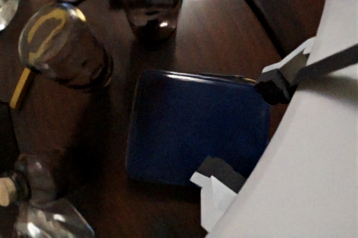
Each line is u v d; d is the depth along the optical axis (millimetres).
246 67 180
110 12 177
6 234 158
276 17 185
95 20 176
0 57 169
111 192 169
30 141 167
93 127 171
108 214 168
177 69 177
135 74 175
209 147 155
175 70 177
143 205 170
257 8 187
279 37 185
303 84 54
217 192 72
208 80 159
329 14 61
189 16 180
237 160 155
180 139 154
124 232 168
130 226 168
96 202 168
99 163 170
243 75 179
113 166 170
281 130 50
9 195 69
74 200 167
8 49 170
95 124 171
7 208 161
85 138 170
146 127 154
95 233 166
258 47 182
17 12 172
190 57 178
